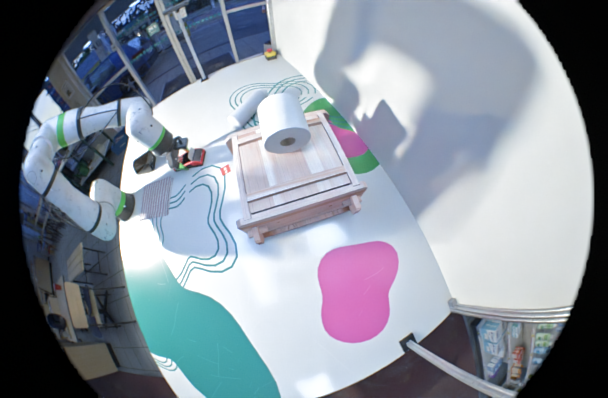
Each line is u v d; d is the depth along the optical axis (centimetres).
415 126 40.4
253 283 50.1
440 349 84.6
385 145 57.2
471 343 78.7
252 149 47.7
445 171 36.8
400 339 41.5
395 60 33.4
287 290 49.5
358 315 46.1
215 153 68.0
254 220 40.3
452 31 14.8
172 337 39.6
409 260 52.0
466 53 15.6
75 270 57.9
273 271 51.7
